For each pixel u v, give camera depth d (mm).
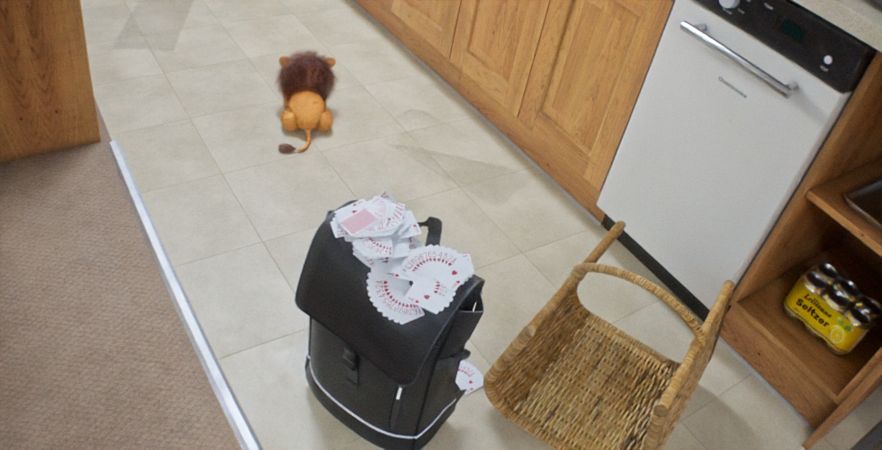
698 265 1649
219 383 1395
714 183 1546
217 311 1539
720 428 1530
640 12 1599
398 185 1997
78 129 1852
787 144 1363
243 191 1862
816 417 1545
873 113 1335
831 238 1798
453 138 2229
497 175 2118
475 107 2369
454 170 2099
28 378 1309
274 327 1536
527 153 2205
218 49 2416
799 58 1283
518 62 2020
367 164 2047
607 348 1638
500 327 1656
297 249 1733
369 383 1210
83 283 1522
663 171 1665
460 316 1094
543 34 1898
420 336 1087
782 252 1583
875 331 1623
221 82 2254
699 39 1404
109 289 1525
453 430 1417
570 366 1584
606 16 1692
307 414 1384
